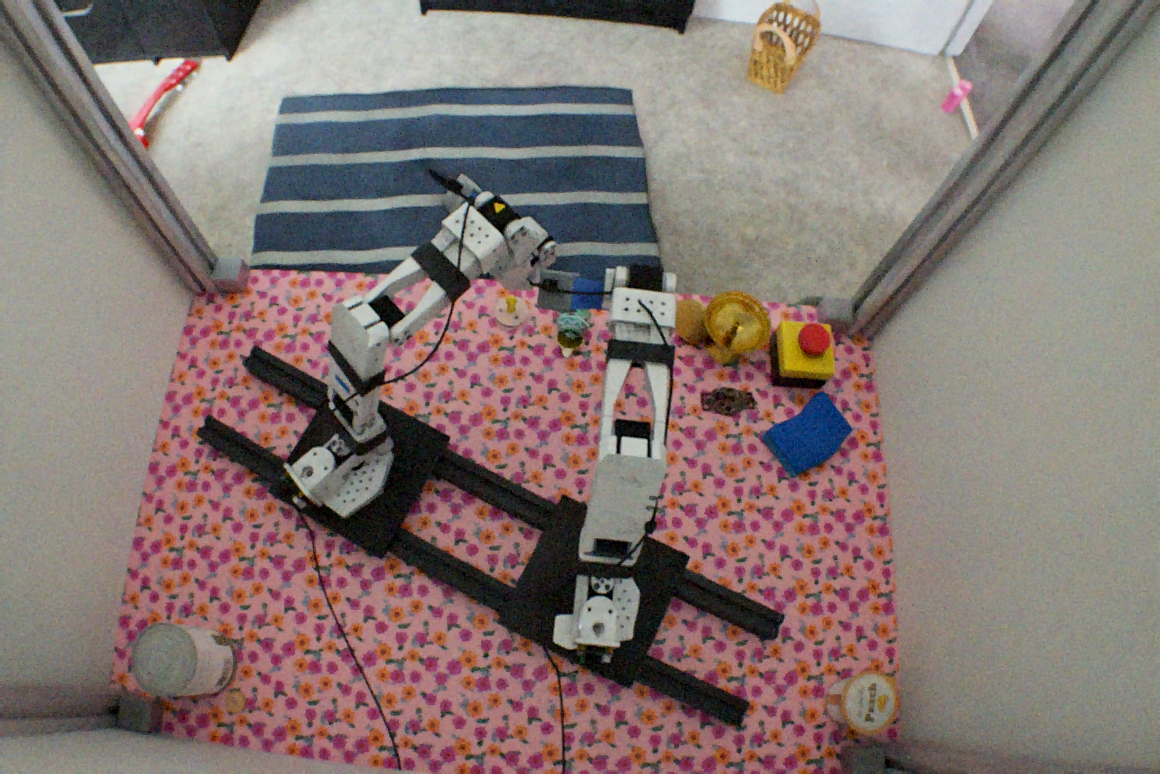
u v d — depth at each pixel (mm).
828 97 2086
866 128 2047
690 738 708
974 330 652
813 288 1802
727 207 1882
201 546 752
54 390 591
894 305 820
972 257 657
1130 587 412
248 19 2077
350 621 735
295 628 727
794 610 766
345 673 713
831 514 810
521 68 2043
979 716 574
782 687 733
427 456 772
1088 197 477
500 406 838
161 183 696
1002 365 601
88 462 655
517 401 842
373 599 745
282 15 2112
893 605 772
